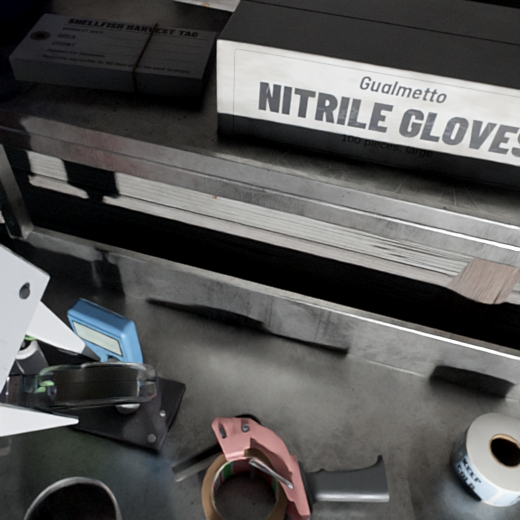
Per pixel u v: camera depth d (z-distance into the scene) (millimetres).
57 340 303
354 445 711
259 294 749
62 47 377
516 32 332
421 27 328
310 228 775
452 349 723
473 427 680
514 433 678
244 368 775
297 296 742
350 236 765
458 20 337
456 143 317
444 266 759
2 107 331
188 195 792
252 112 332
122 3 463
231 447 637
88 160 343
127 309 829
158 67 368
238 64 310
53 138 338
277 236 806
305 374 775
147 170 335
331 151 341
